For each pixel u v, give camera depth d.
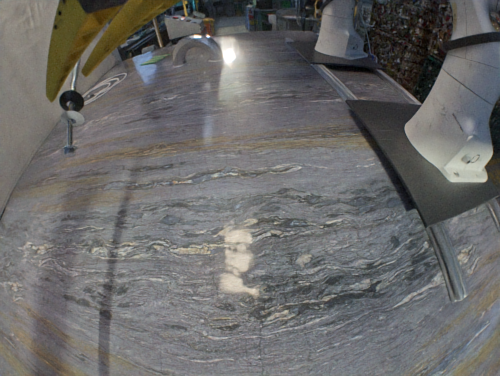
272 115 0.367
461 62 0.129
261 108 0.385
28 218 0.256
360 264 0.193
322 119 0.353
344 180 0.264
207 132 0.348
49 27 0.345
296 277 0.193
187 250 0.219
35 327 0.129
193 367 0.139
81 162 0.341
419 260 0.182
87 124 0.450
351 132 0.327
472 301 0.126
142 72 0.658
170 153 0.322
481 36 0.078
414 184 0.220
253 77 0.487
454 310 0.130
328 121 0.349
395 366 0.115
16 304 0.141
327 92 0.421
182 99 0.442
